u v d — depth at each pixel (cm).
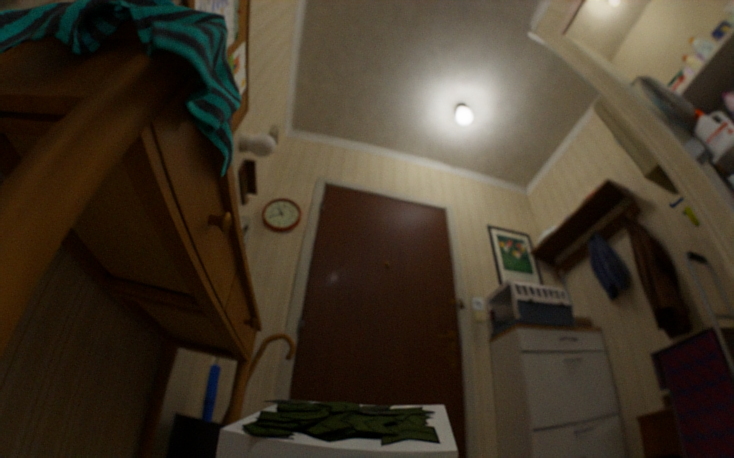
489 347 171.6
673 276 119.1
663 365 66.8
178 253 32.7
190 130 26.5
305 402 49.2
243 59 98.8
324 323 156.7
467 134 231.1
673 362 63.5
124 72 16.5
